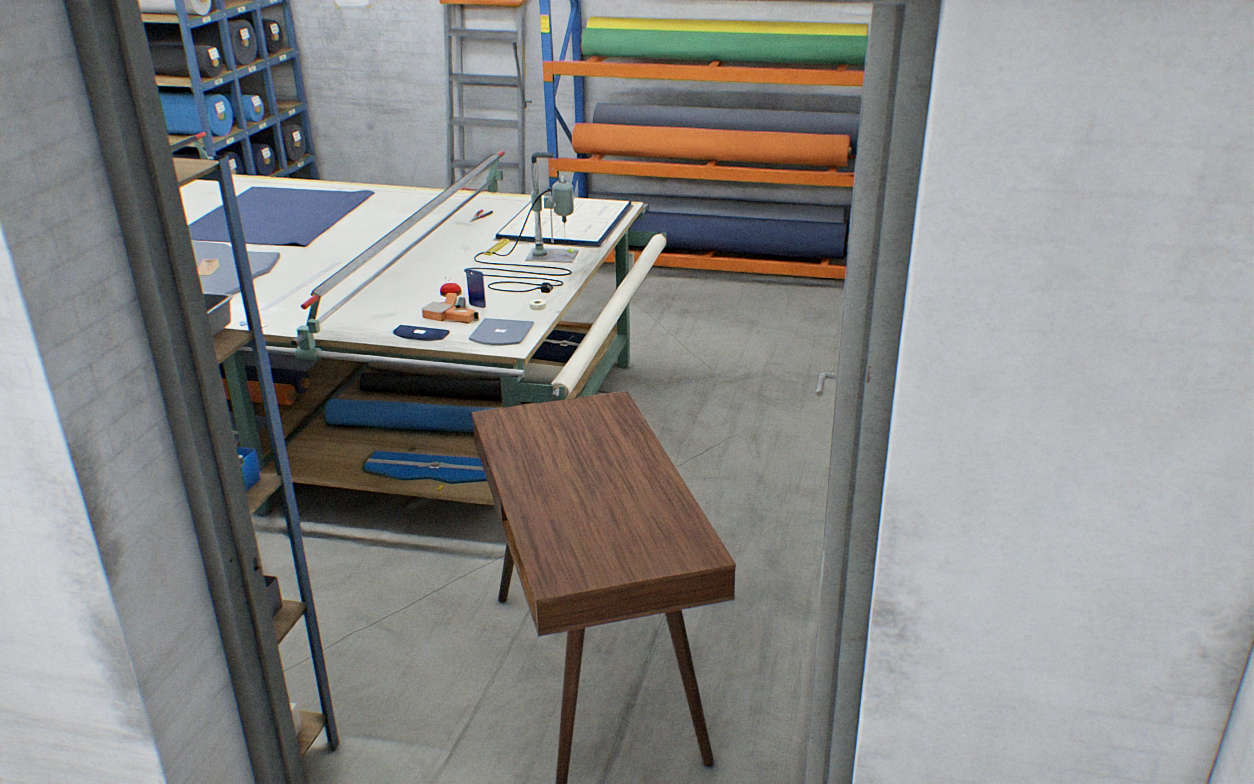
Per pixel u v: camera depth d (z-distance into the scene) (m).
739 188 6.827
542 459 3.287
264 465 4.297
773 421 4.996
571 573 2.794
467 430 4.468
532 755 3.248
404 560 4.092
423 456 4.323
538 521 3.000
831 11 6.236
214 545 2.277
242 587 2.378
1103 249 1.355
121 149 1.885
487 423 3.485
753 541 4.176
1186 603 1.559
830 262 6.750
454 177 6.934
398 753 3.262
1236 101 1.247
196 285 2.111
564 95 6.797
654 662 3.591
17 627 2.141
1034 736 1.728
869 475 1.863
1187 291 1.357
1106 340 1.407
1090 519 1.531
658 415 5.054
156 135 1.939
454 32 6.615
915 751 1.795
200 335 2.118
